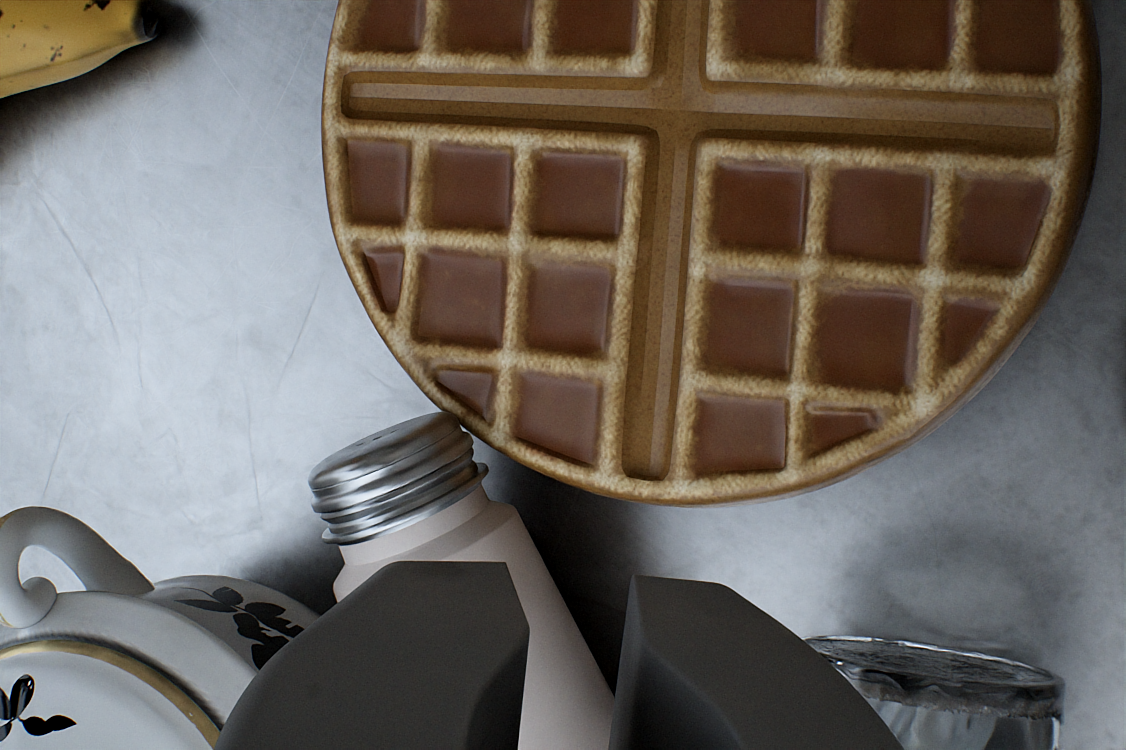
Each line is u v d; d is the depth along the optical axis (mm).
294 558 418
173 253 427
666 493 344
